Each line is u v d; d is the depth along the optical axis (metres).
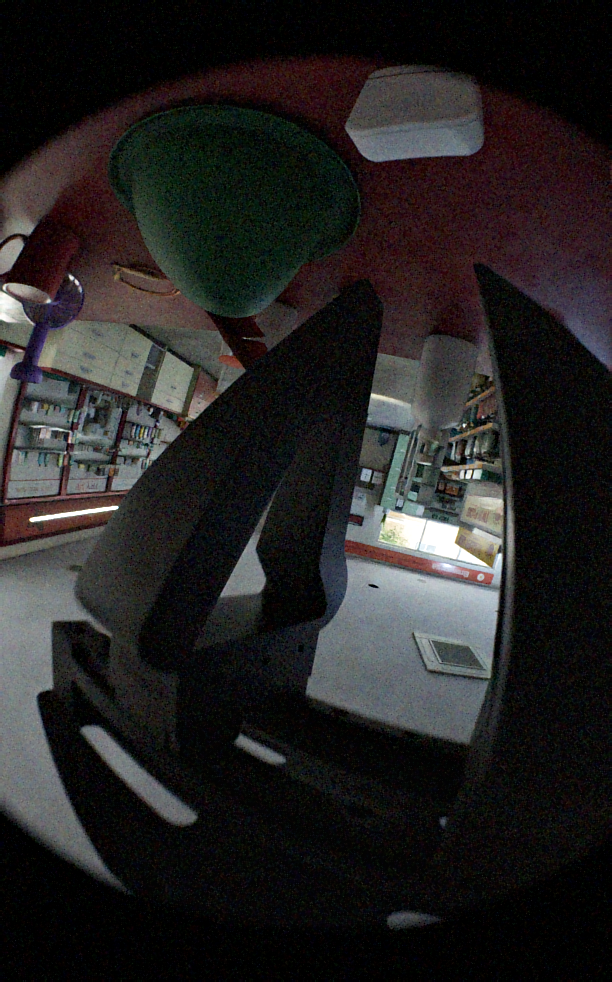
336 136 0.143
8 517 2.558
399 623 4.107
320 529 0.064
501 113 0.085
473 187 0.164
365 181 0.188
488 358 0.466
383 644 3.424
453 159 0.142
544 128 0.082
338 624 3.709
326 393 0.054
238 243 0.189
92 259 0.350
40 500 2.961
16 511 2.661
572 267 0.205
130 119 0.108
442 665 3.091
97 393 3.324
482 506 2.268
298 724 0.056
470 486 2.621
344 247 0.291
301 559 0.066
